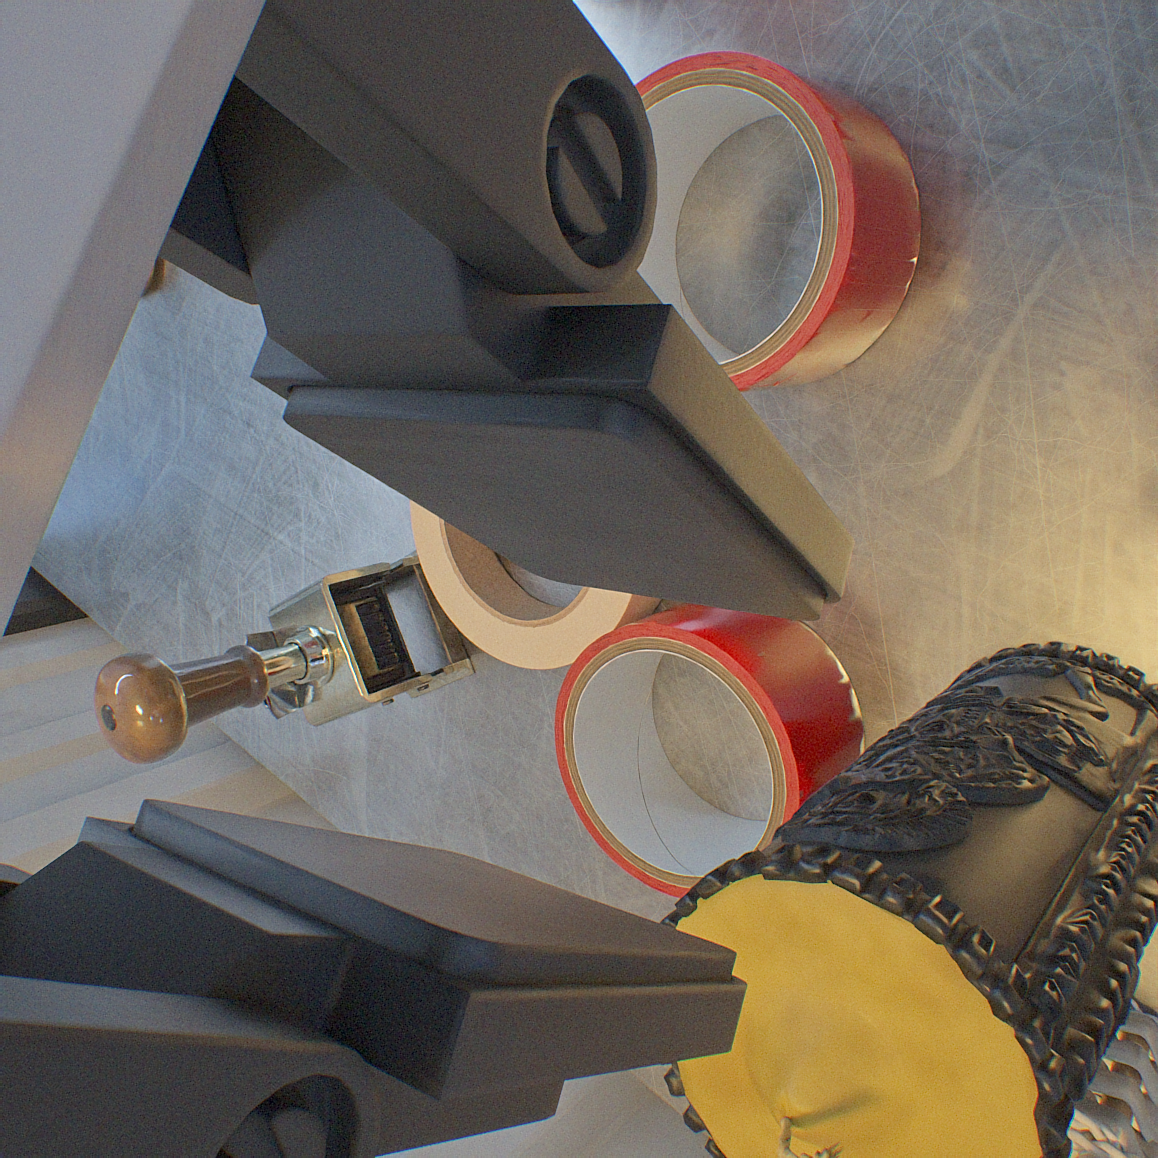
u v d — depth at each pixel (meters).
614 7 0.345
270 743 0.562
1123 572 0.280
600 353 0.056
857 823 0.189
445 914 0.056
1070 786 0.218
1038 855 0.194
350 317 0.058
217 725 0.594
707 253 0.341
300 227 0.057
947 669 0.317
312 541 0.504
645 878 0.347
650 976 0.066
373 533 0.474
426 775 0.484
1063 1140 0.155
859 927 0.170
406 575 0.465
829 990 0.175
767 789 0.367
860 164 0.264
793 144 0.316
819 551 0.078
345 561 0.491
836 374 0.321
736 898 0.184
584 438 0.058
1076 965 0.173
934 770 0.211
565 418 0.058
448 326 0.054
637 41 0.342
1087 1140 0.240
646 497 0.066
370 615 0.437
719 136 0.325
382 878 0.063
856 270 0.269
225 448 0.536
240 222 0.059
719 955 0.075
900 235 0.285
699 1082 0.198
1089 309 0.273
